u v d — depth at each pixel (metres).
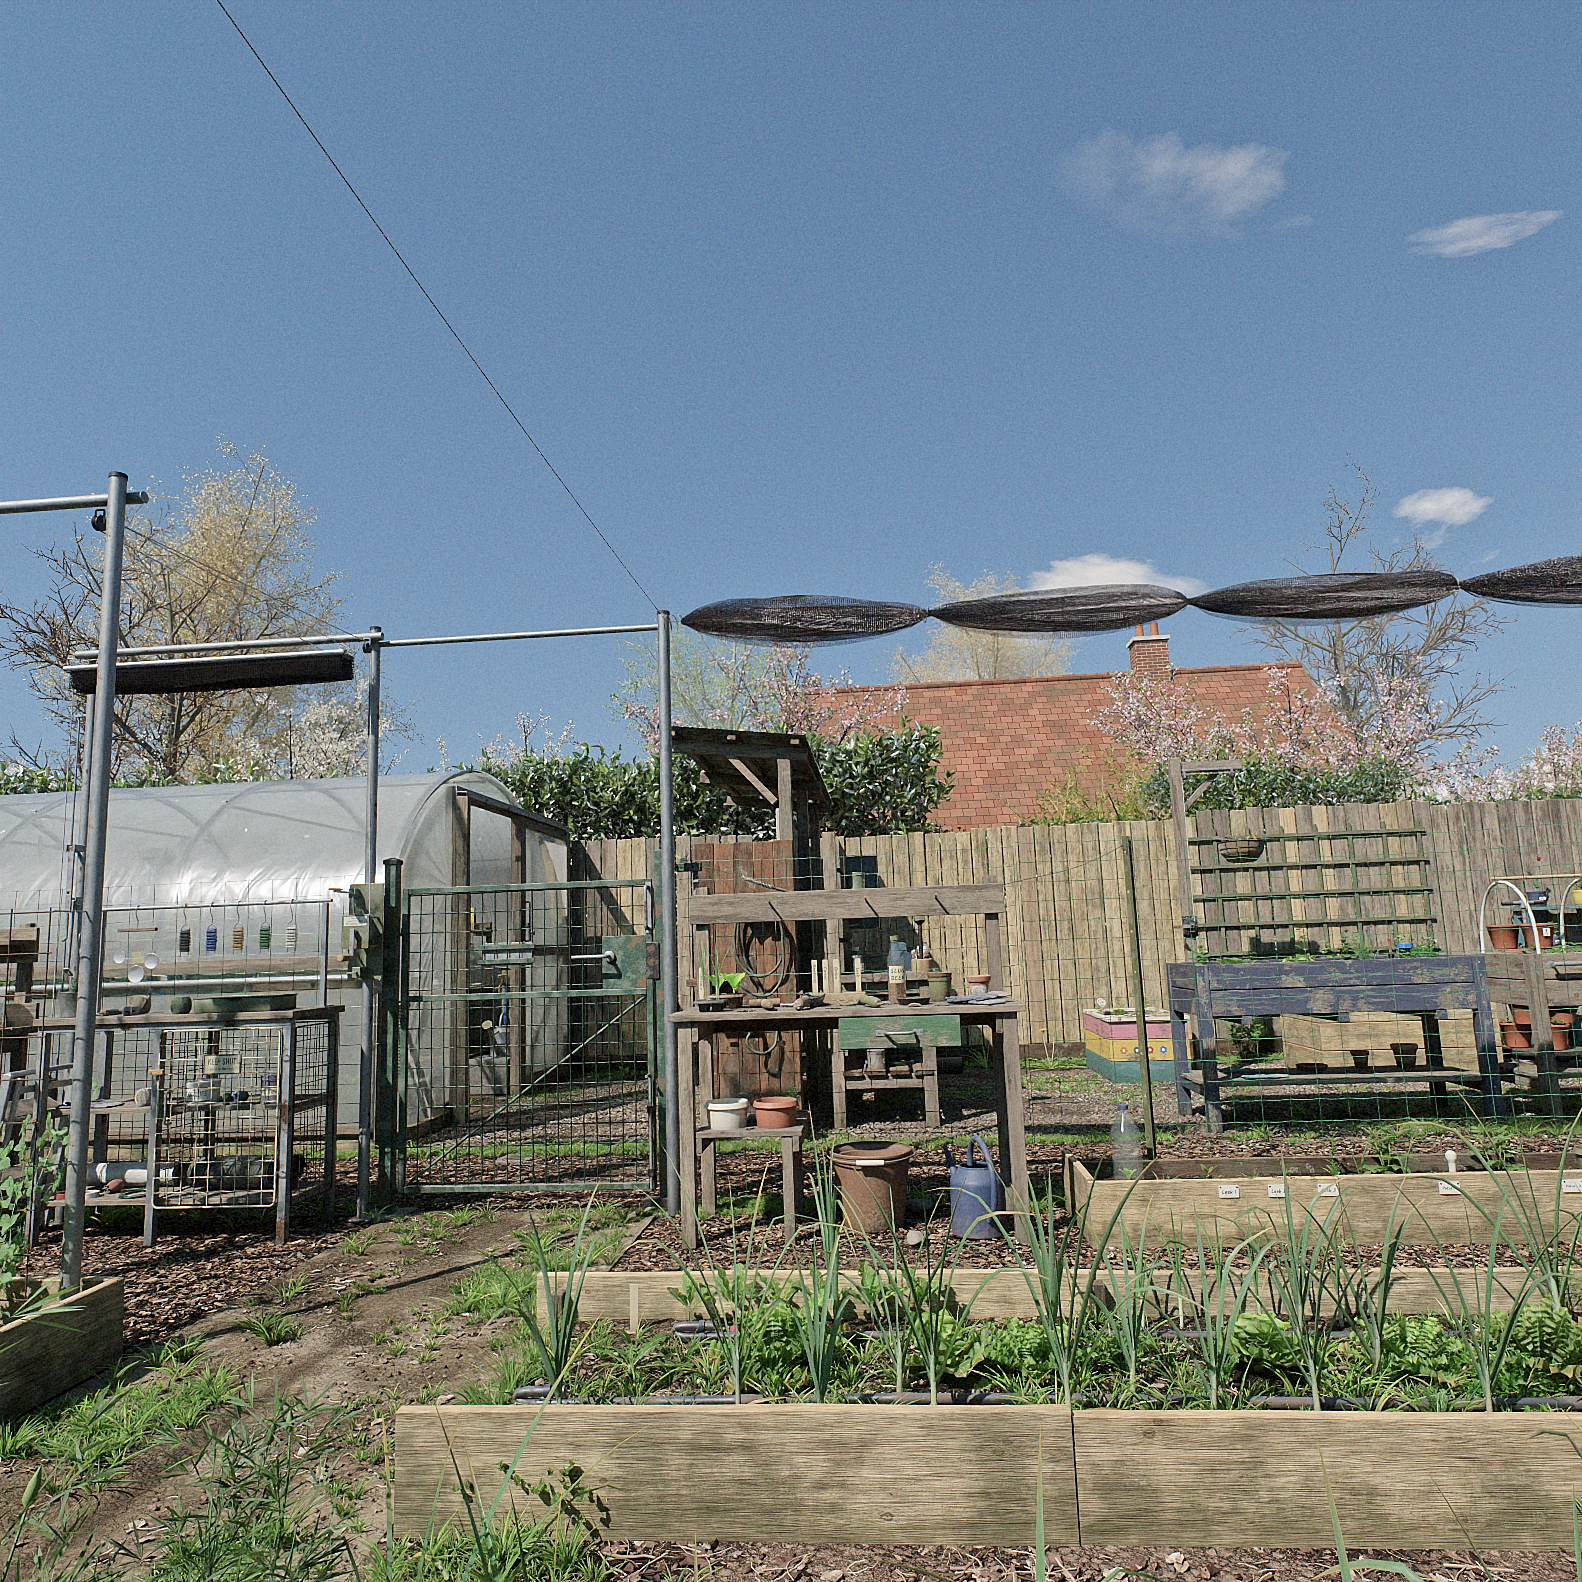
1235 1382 2.054
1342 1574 0.814
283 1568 0.948
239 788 9.700
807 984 6.687
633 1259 3.346
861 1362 2.124
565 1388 2.043
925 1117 5.834
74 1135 2.648
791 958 5.544
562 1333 1.991
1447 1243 3.235
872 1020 3.520
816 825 7.998
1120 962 8.164
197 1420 2.290
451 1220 3.968
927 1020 3.504
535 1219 3.939
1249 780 9.499
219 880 8.463
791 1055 5.474
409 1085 5.973
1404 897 8.047
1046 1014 8.177
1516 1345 2.074
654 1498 1.769
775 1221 3.754
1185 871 7.230
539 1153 5.128
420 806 6.127
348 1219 3.986
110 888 8.555
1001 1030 3.495
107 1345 2.595
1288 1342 2.050
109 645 2.836
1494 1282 2.371
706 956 4.005
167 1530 1.834
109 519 2.883
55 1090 4.167
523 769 9.439
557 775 9.345
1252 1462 1.697
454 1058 6.265
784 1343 2.179
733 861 5.650
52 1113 3.863
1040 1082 7.034
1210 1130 5.103
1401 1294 2.385
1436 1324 2.113
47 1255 3.691
